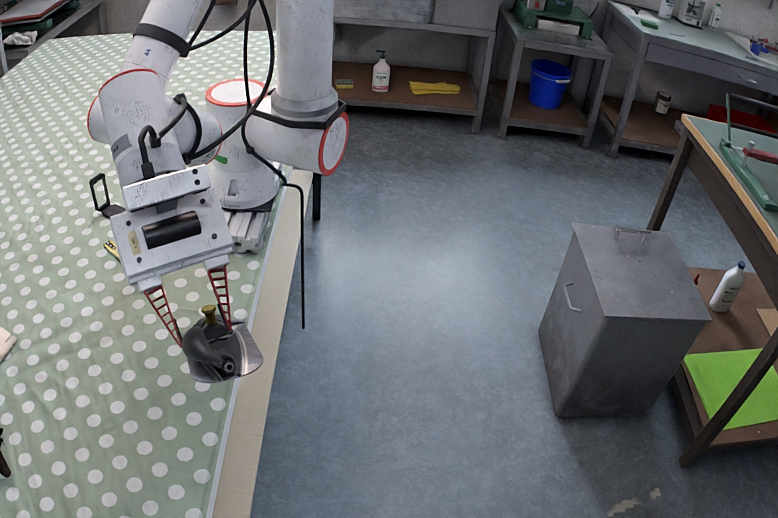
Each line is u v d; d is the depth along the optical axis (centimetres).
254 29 336.1
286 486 158.4
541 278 233.7
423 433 175.7
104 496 68.4
